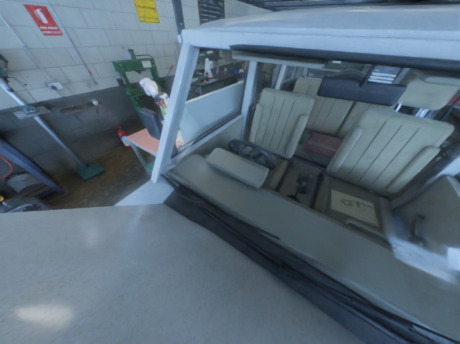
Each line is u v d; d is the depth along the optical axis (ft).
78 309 0.702
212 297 1.074
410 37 1.106
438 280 1.720
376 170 3.505
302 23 1.428
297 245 1.928
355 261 1.822
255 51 1.657
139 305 0.825
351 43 1.251
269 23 1.562
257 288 1.399
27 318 0.609
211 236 2.016
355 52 1.244
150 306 0.844
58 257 0.930
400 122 3.010
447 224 2.564
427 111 4.494
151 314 0.808
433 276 1.748
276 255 1.917
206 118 4.152
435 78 1.209
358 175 3.733
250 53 2.078
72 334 0.618
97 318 0.699
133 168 8.383
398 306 1.518
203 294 1.066
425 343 1.396
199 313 0.924
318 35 1.338
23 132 6.404
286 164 4.411
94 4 6.644
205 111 4.002
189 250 1.485
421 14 1.135
